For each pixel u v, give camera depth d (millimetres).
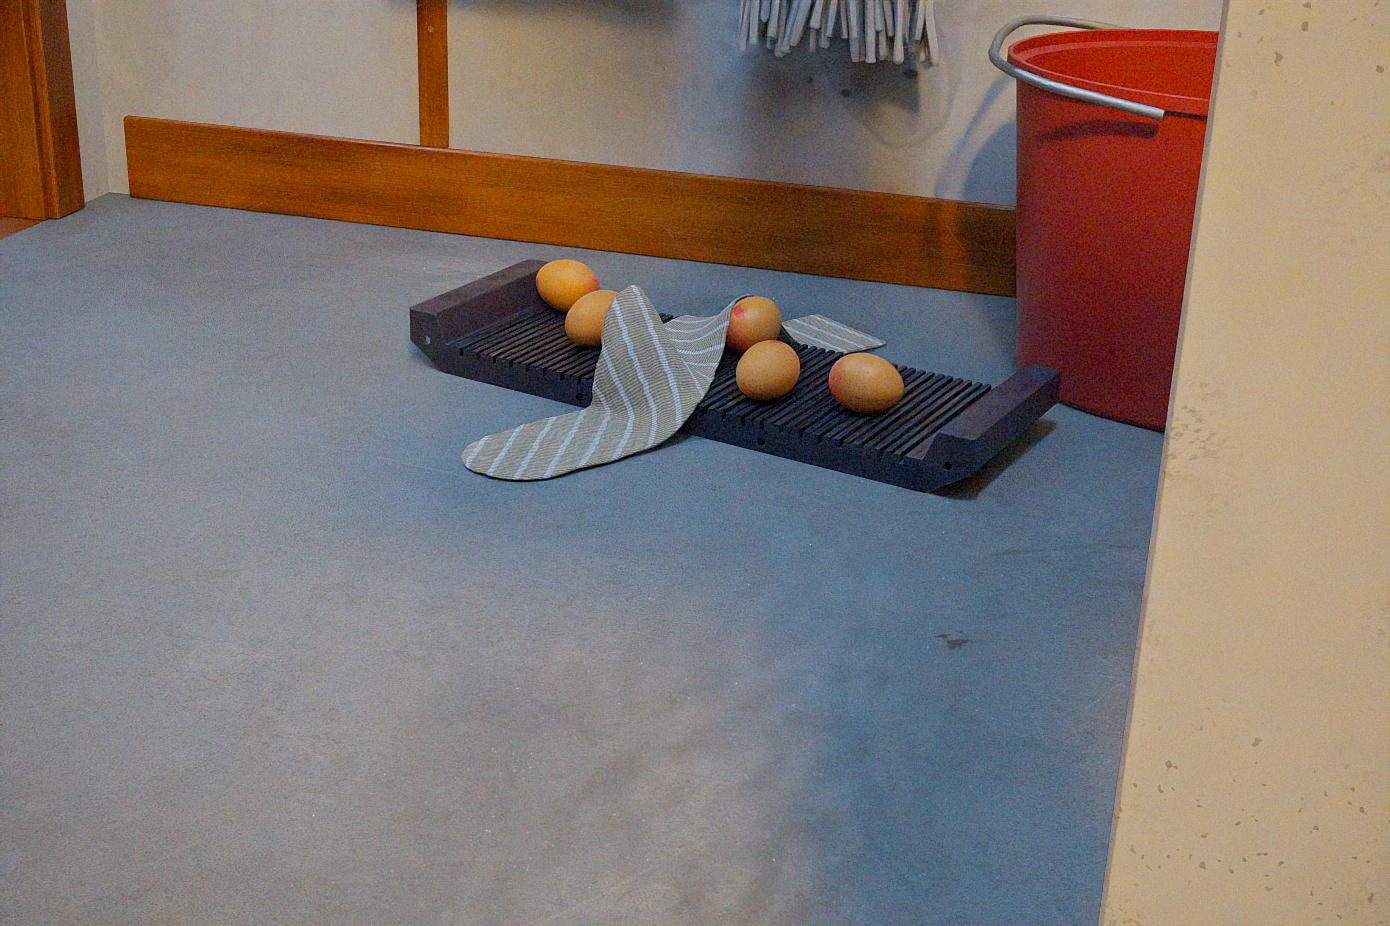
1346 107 352
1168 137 1380
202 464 1362
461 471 1365
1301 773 401
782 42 1658
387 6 1852
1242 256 370
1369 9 345
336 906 893
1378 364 365
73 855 923
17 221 1903
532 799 981
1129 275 1438
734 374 1496
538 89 1841
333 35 1878
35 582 1185
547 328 1581
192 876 911
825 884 921
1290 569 387
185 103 1950
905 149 1765
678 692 1086
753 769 1014
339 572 1211
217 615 1153
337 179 1921
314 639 1130
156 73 1946
